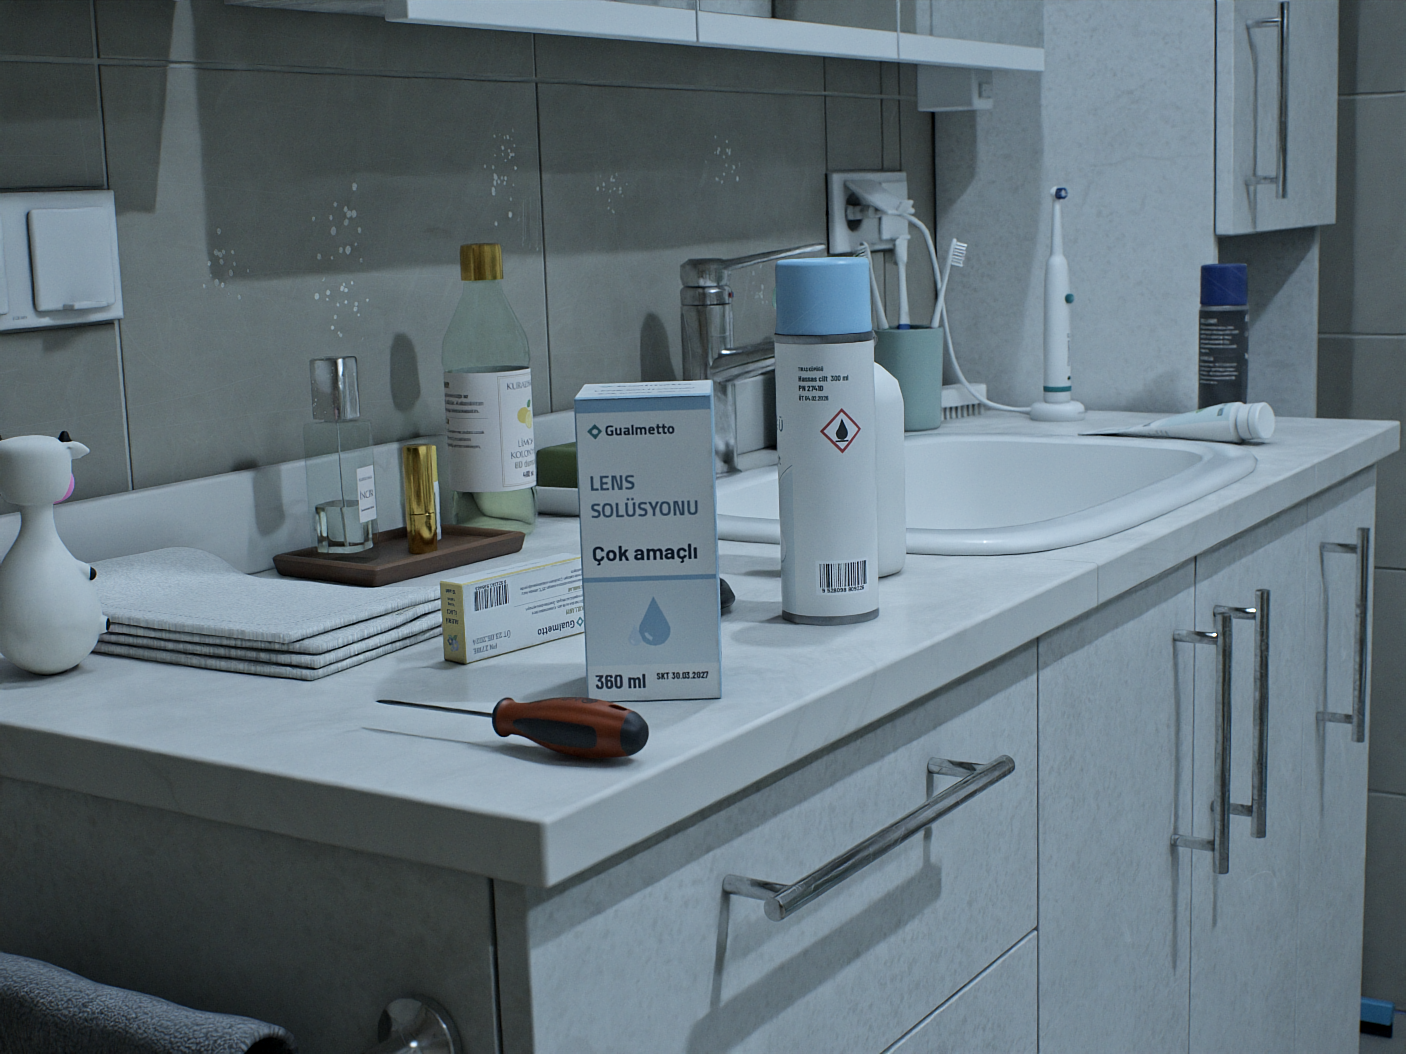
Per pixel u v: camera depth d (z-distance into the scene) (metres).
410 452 1.326
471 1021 0.834
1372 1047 2.489
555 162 1.608
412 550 1.339
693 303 1.678
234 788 0.877
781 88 1.902
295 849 0.876
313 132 1.373
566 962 0.834
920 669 1.057
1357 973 2.017
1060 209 2.111
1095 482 1.773
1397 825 2.552
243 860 0.896
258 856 0.890
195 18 1.275
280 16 1.339
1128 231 2.073
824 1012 1.033
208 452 1.311
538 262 1.598
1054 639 1.265
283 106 1.347
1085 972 1.352
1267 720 1.528
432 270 1.489
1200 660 1.516
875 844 0.976
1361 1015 2.522
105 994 0.869
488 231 1.542
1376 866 2.576
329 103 1.384
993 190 2.150
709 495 0.940
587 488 0.940
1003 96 2.125
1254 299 2.394
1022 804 1.238
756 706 0.942
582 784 0.826
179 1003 0.939
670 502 0.941
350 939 0.866
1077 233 2.105
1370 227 2.447
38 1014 0.872
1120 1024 1.420
